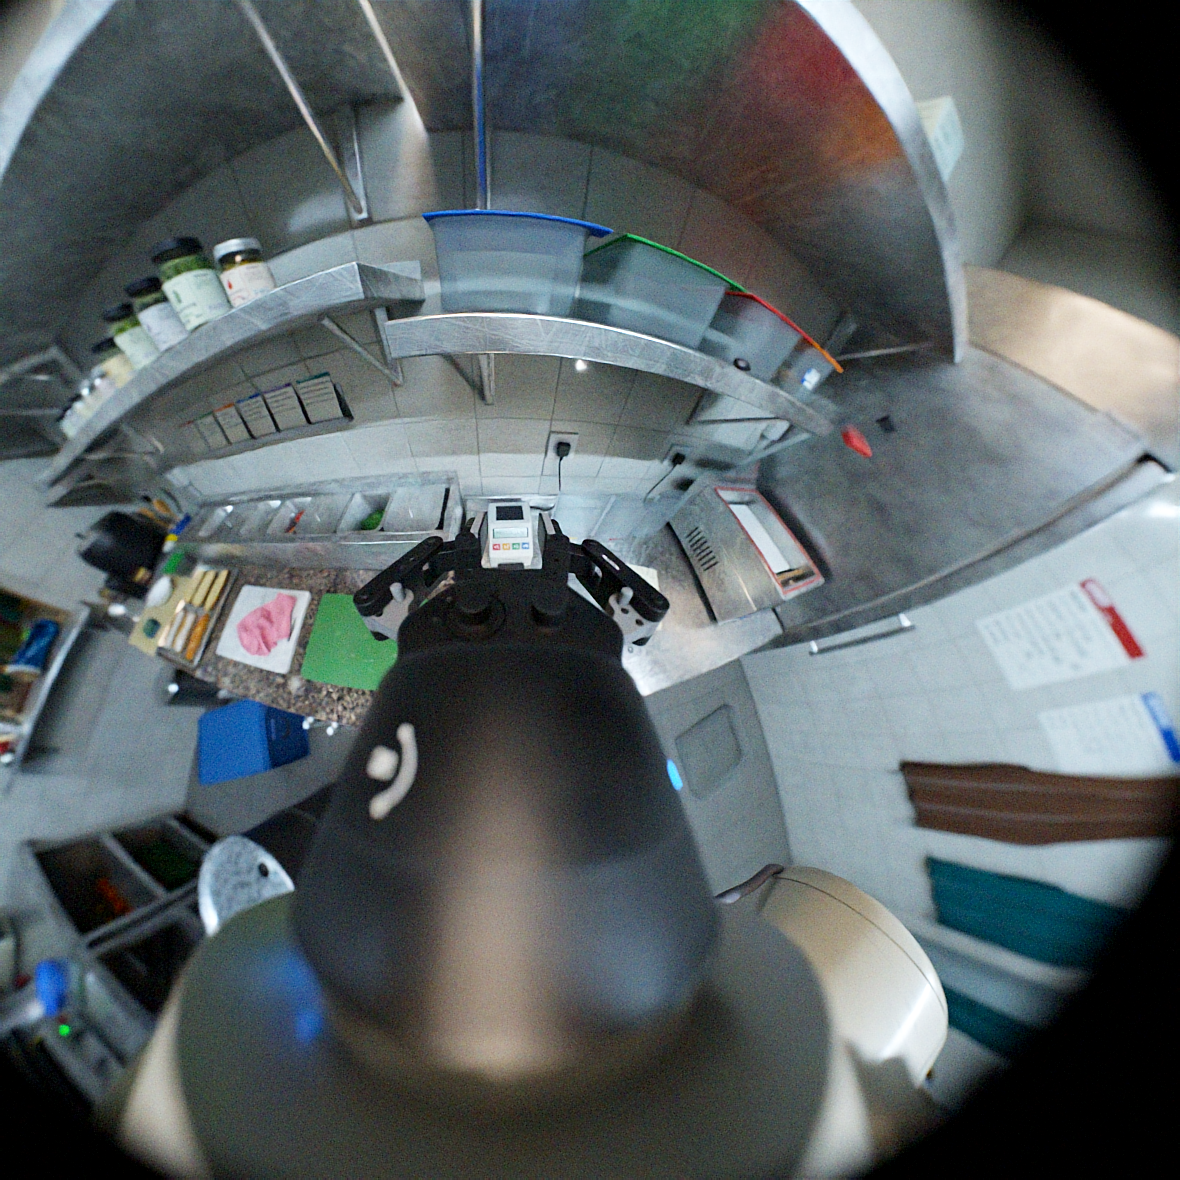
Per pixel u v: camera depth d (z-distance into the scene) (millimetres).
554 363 404
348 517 553
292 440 458
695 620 530
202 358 110
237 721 527
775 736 683
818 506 392
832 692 467
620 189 142
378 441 520
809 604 407
